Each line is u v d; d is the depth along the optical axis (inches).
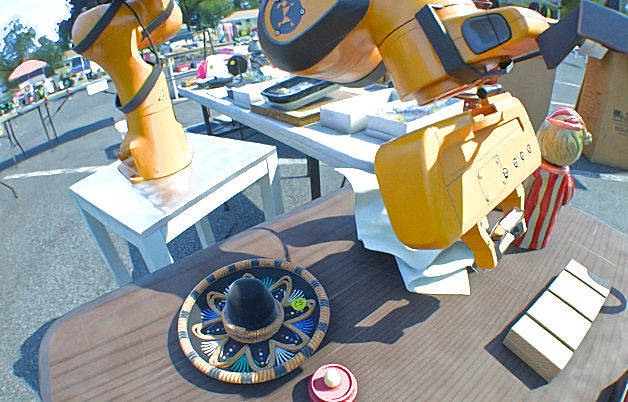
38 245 65.52
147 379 9.50
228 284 12.87
